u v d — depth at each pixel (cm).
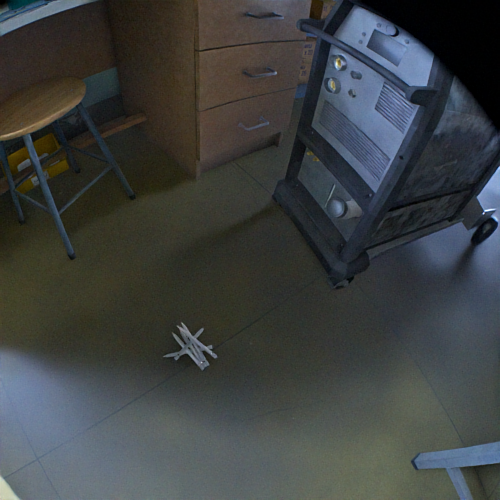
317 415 80.2
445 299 90.7
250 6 51.8
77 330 91.2
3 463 77.5
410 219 72.9
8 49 67.8
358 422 78.7
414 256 97.2
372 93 45.2
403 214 67.9
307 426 79.3
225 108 84.1
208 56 63.9
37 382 86.0
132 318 91.9
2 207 111.6
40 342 90.3
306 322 89.7
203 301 93.0
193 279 95.7
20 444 79.6
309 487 73.4
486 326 86.1
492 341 83.8
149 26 66.3
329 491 72.5
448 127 38.3
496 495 62.4
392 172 49.5
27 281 98.0
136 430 80.9
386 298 91.5
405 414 78.2
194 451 78.5
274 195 95.7
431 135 38.9
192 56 64.4
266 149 116.8
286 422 80.1
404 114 41.3
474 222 84.2
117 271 97.6
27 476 76.3
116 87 113.6
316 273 95.2
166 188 109.4
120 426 81.3
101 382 85.6
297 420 80.1
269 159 114.4
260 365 85.8
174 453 78.5
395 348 85.5
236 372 85.4
